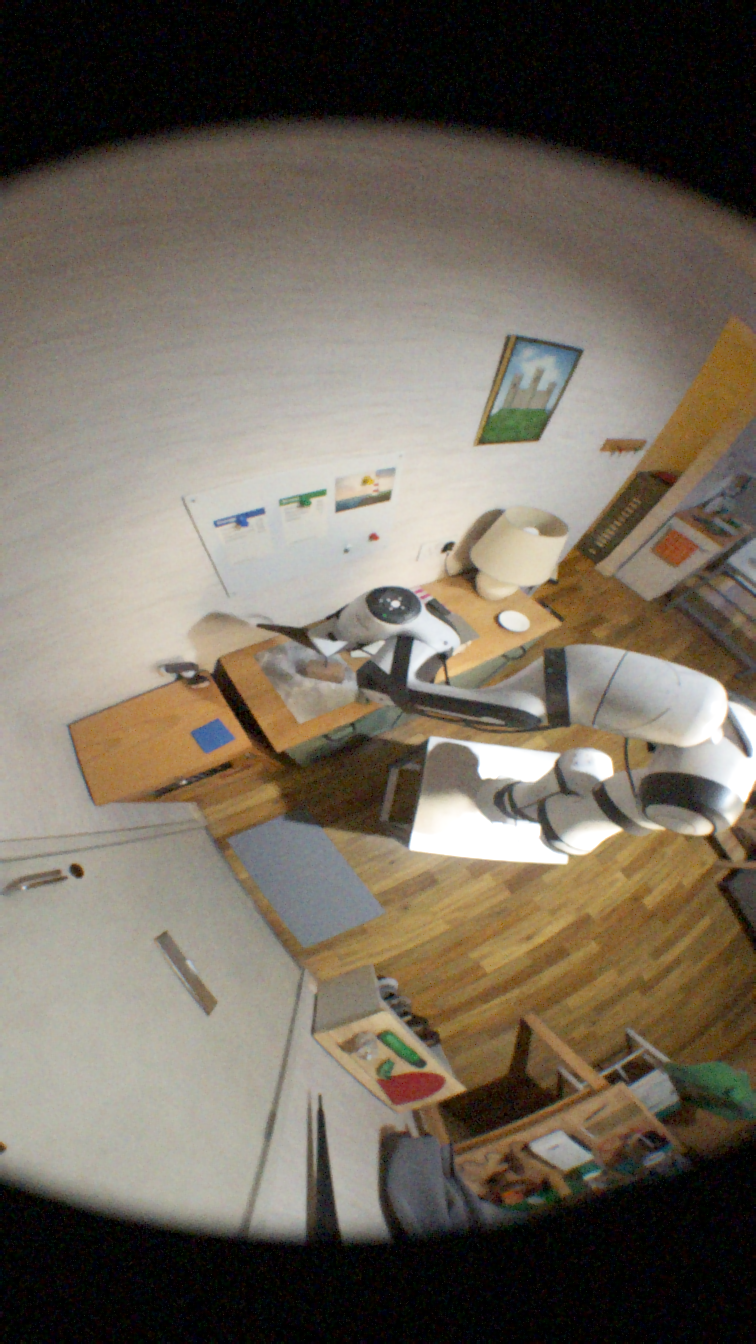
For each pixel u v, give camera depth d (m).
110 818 0.890
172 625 0.813
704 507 1.784
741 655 1.786
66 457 0.353
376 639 0.494
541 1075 0.733
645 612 2.214
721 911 1.114
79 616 0.638
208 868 1.224
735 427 0.965
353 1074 0.624
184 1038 0.419
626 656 0.286
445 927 1.263
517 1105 0.618
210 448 0.446
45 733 0.851
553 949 1.157
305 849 1.470
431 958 1.184
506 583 1.029
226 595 0.805
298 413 0.443
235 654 1.049
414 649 0.456
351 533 0.779
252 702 0.964
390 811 1.564
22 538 0.427
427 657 0.456
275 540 0.697
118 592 0.636
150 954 0.592
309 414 0.452
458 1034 0.948
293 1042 0.631
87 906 0.561
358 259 0.205
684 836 1.386
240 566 0.725
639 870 1.322
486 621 1.107
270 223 0.129
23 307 0.141
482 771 0.893
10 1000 0.248
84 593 0.593
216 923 0.951
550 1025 0.920
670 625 2.151
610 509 2.074
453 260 0.215
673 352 0.436
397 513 0.785
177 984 0.568
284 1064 0.517
